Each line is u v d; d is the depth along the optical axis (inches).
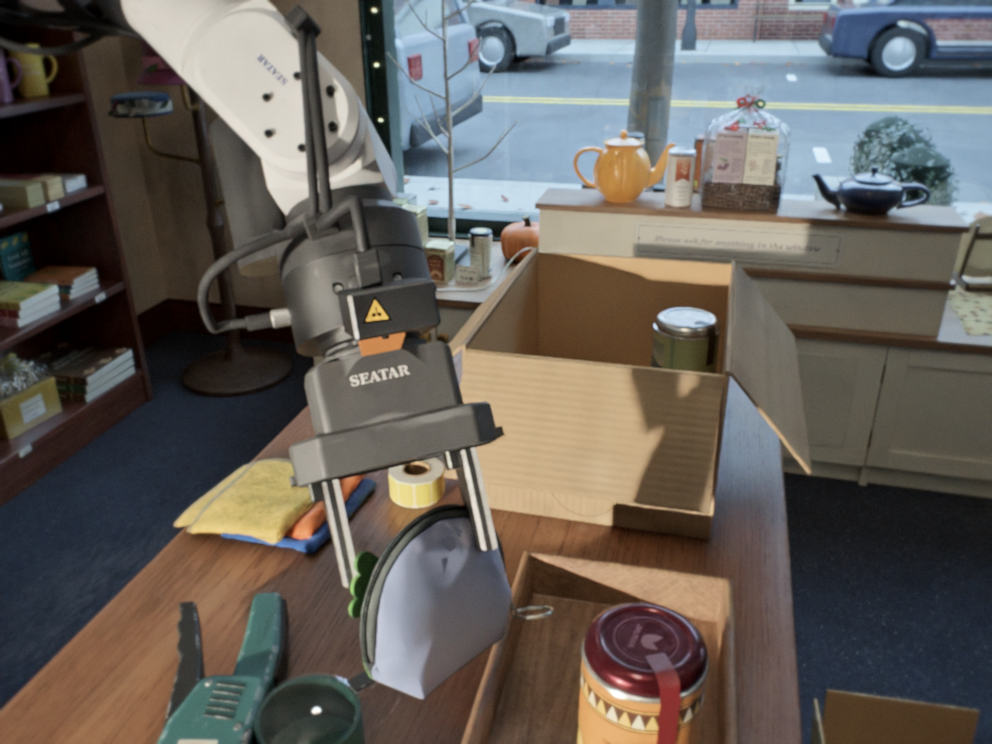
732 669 22.33
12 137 98.66
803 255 81.30
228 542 30.57
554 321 41.29
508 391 28.90
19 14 24.99
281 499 31.29
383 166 20.30
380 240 18.84
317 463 18.26
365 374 18.86
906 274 79.63
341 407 18.61
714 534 30.59
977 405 82.75
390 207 19.24
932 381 82.96
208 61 18.80
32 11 23.28
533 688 23.83
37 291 92.47
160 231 125.64
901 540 81.31
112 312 105.47
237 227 20.05
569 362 28.74
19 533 84.40
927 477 88.48
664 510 30.23
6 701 64.78
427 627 18.73
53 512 87.64
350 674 24.73
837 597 74.09
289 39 18.71
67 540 83.23
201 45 18.86
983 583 75.49
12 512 87.74
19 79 87.64
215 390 111.01
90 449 99.25
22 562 80.19
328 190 18.07
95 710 23.65
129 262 121.20
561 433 28.10
